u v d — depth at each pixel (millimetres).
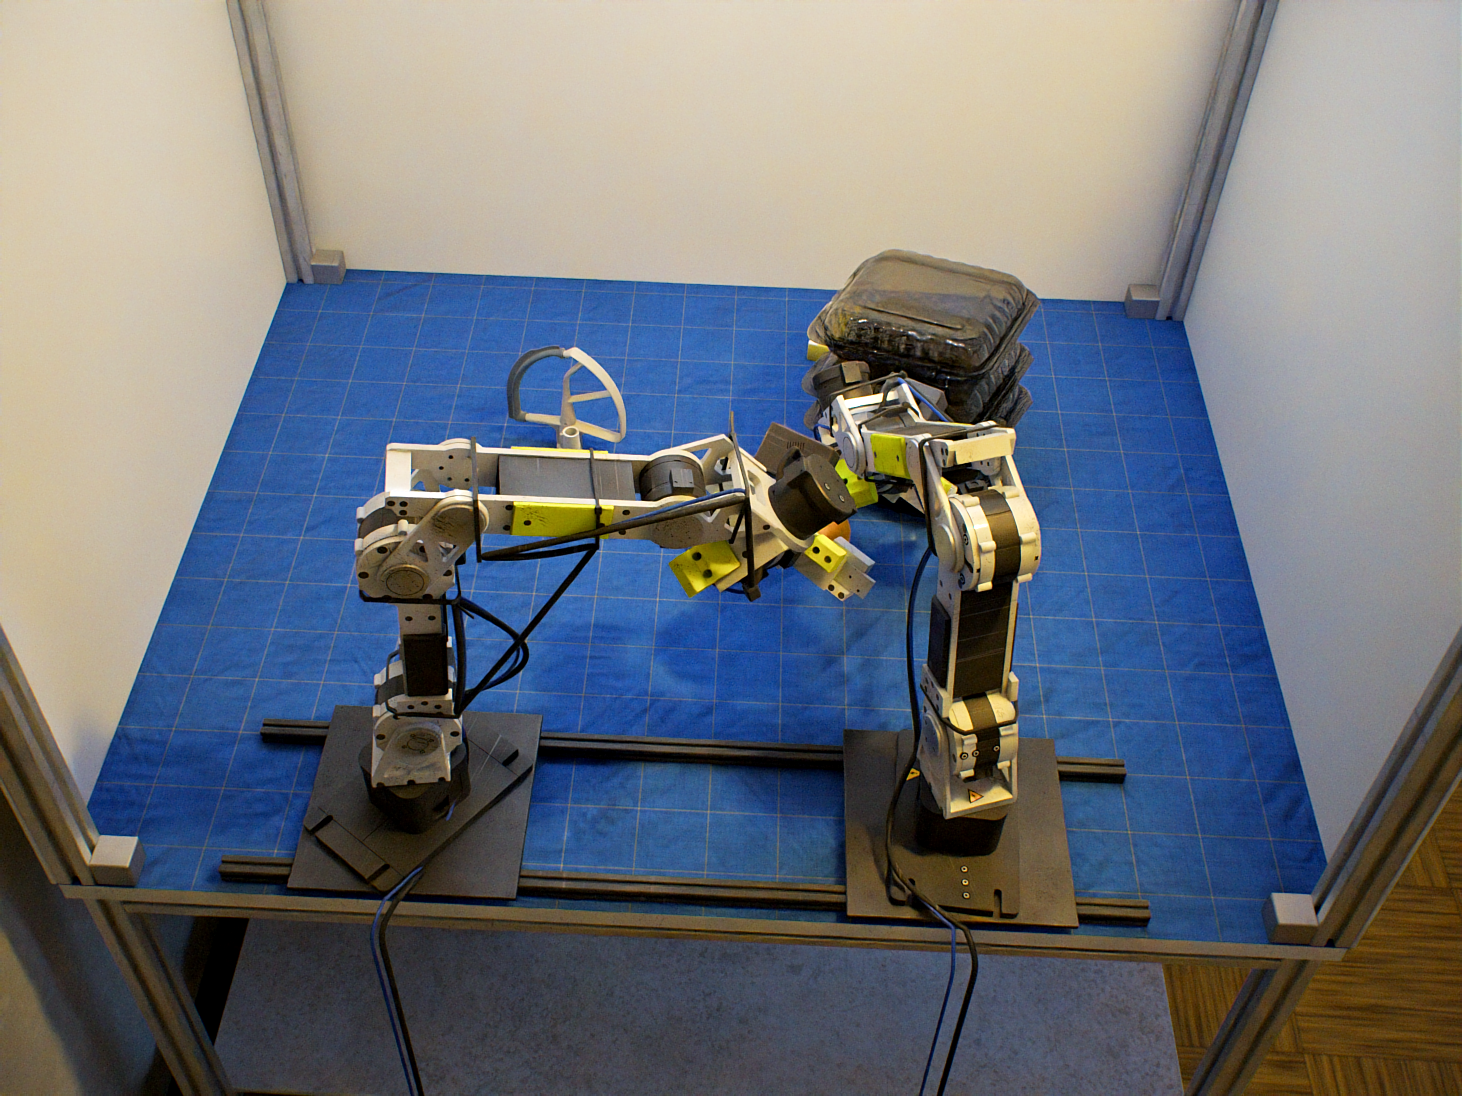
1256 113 1959
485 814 1613
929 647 1478
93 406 1612
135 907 1623
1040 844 1600
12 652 1368
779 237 2220
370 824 1590
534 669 1780
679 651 1803
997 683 1485
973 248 2219
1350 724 1576
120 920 1643
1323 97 1730
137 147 1697
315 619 1826
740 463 1329
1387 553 1505
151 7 1718
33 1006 1714
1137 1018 2112
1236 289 2007
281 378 2123
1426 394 1435
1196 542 1939
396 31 2018
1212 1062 1816
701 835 1631
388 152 2149
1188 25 1963
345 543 1911
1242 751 1718
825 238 2218
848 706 1752
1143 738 1728
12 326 1426
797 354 2178
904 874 1561
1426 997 2395
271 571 1877
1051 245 2209
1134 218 2171
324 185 2192
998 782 1548
